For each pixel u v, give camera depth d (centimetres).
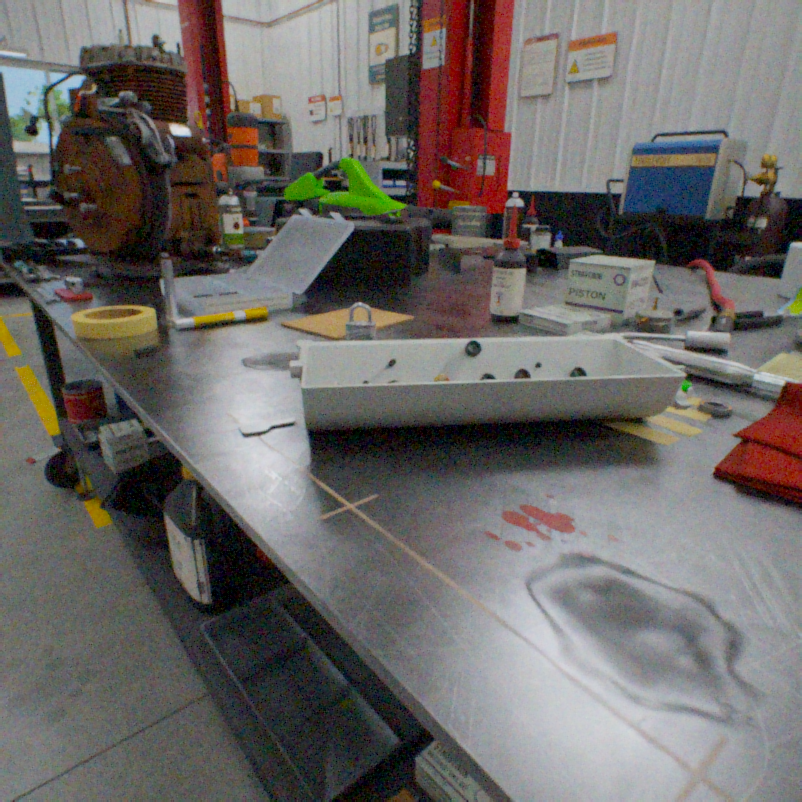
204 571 107.1
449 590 30.6
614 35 347.7
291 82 642.0
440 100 250.9
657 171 304.4
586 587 31.0
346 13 541.9
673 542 35.2
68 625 146.0
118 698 125.8
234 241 163.7
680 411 55.8
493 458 45.5
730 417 54.6
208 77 486.3
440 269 145.8
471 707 23.8
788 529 36.7
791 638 27.8
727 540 35.5
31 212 512.1
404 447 47.1
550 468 44.1
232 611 108.0
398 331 84.0
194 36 451.1
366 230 115.8
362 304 72.7
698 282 133.3
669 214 304.5
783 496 40.3
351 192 236.3
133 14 568.3
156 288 113.3
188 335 79.6
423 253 134.4
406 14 481.5
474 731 22.8
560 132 391.2
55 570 166.3
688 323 92.5
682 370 49.7
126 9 562.0
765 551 34.5
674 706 24.0
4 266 137.2
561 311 90.1
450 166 265.6
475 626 28.2
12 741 115.8
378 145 542.6
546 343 57.7
